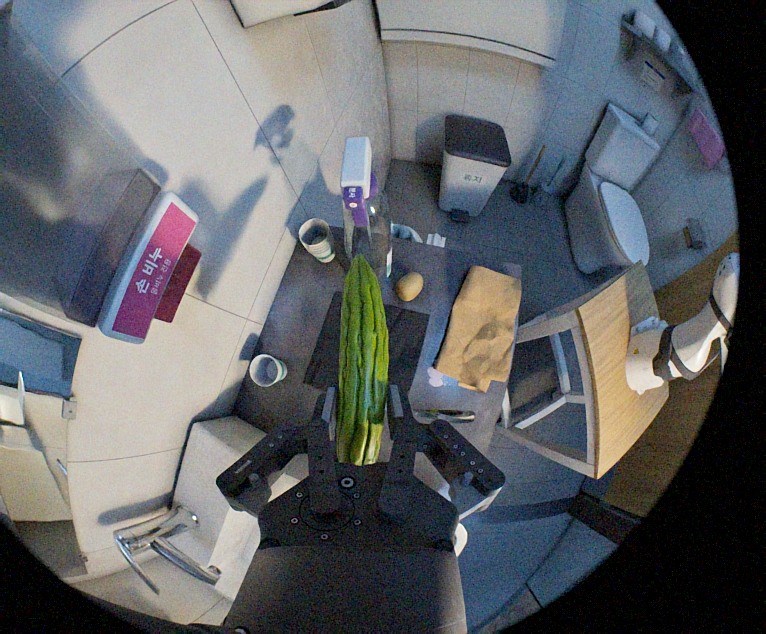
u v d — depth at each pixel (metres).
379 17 0.636
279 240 0.438
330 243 0.408
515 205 1.136
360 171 0.197
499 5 0.370
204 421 0.288
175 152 0.204
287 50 0.308
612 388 0.184
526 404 0.699
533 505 0.380
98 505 0.084
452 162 0.908
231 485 0.069
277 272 0.454
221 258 0.307
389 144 1.340
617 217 0.496
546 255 0.960
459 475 0.068
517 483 0.506
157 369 0.222
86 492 0.080
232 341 0.358
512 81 0.685
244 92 0.264
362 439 0.124
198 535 0.164
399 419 0.113
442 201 1.190
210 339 0.308
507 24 0.422
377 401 0.136
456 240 1.156
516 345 0.843
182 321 0.256
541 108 0.703
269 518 0.054
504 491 0.512
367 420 0.130
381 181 1.282
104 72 0.102
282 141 0.374
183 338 0.260
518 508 0.414
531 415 0.588
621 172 0.499
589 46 0.268
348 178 0.196
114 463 0.137
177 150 0.205
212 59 0.198
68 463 0.079
